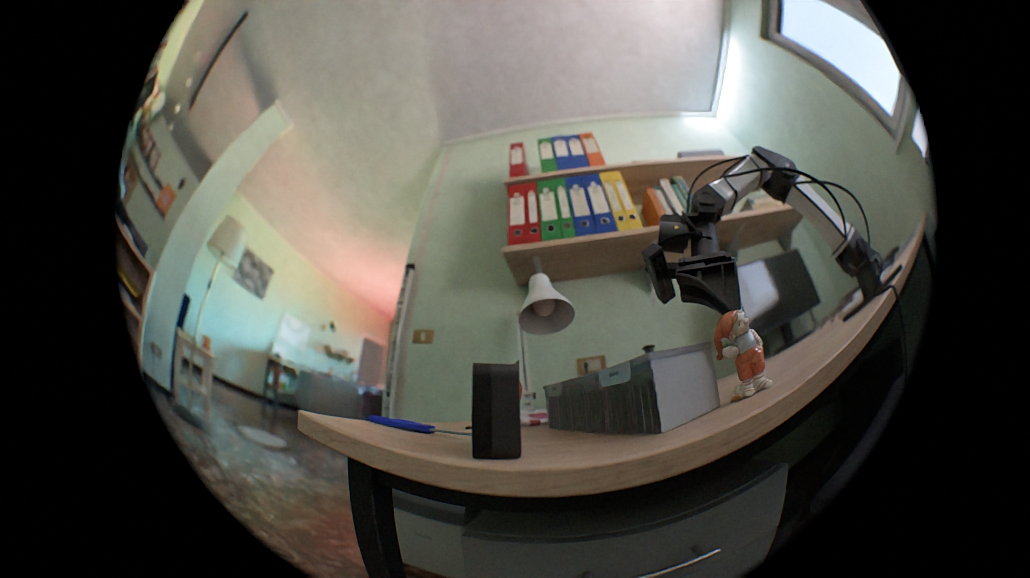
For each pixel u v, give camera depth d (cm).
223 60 76.7
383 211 282.6
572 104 193.9
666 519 12.0
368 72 154.2
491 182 171.1
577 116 202.8
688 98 181.0
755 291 74.3
